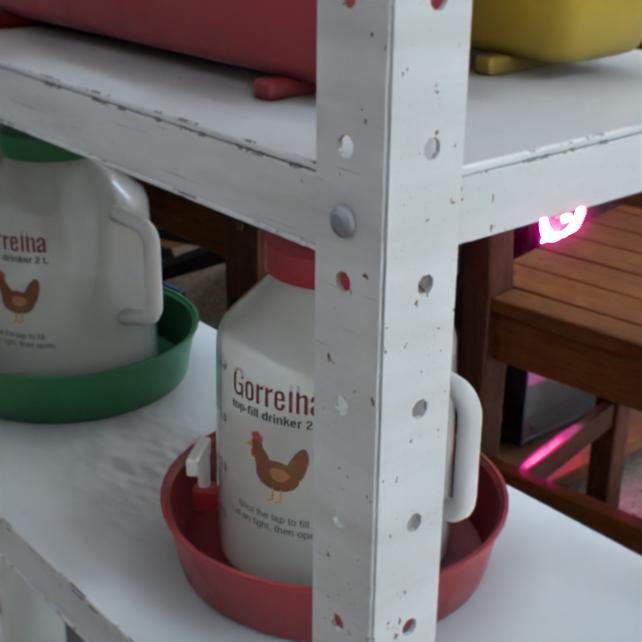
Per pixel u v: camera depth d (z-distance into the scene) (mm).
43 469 831
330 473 457
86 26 632
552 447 1435
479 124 477
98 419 903
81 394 881
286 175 437
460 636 661
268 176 446
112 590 699
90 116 544
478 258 1167
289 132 462
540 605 688
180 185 497
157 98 520
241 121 479
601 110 503
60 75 567
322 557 477
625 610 685
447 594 660
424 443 447
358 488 446
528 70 588
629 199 1034
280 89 515
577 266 1263
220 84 550
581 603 691
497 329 1199
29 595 1046
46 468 833
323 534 472
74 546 742
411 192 400
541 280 1221
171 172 500
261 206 455
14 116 607
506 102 517
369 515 444
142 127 510
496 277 1175
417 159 397
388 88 380
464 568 659
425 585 476
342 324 428
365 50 382
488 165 426
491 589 703
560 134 462
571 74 579
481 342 1199
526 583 709
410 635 480
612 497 1609
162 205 1282
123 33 605
